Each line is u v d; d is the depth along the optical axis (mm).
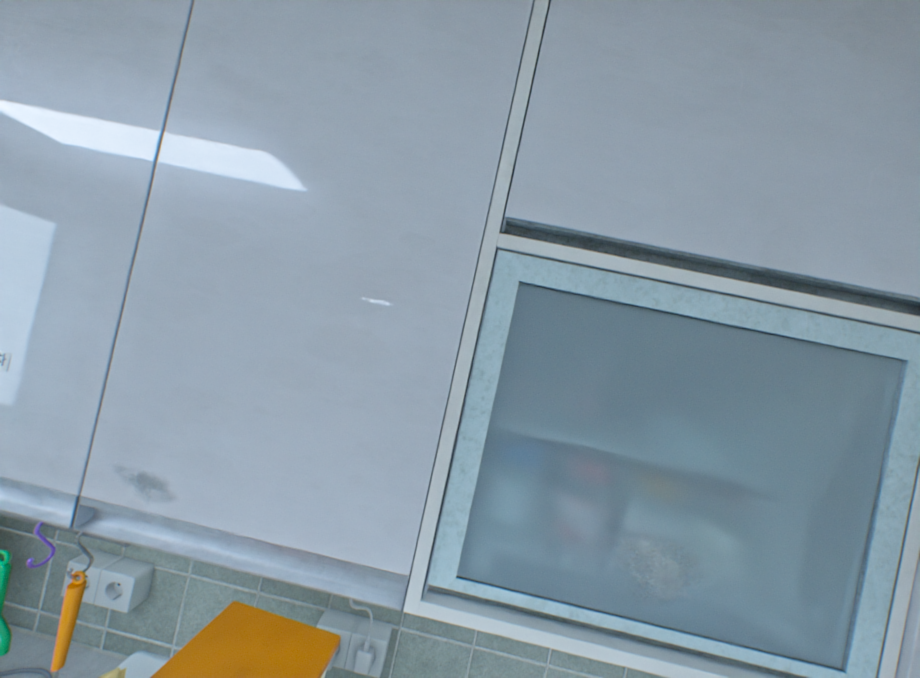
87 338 345
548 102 332
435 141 335
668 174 326
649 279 325
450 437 328
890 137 319
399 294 333
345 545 330
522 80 333
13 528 698
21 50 354
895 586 317
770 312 319
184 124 346
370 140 338
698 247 323
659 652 326
